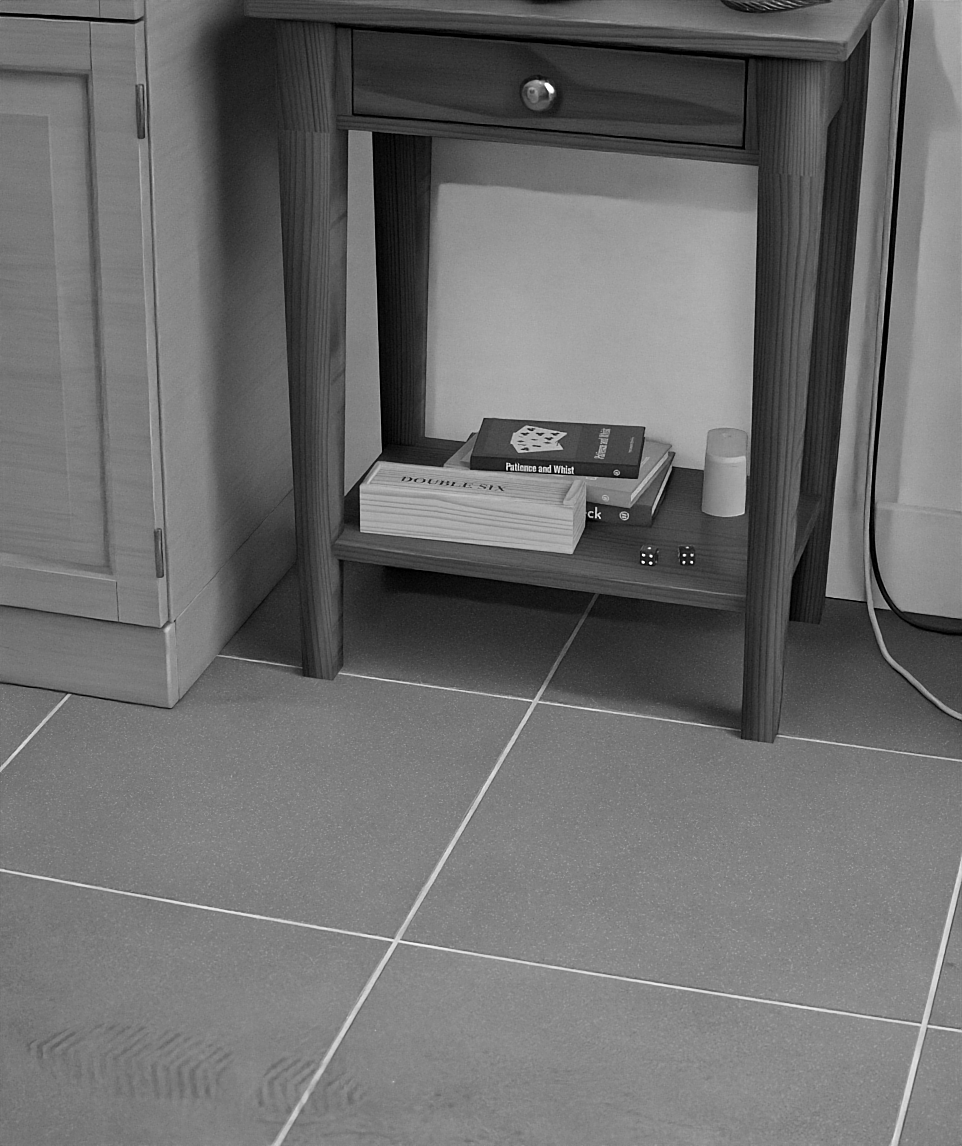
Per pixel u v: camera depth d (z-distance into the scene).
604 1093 1.978
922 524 2.705
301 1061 2.014
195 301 2.468
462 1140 1.923
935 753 2.471
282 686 2.591
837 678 2.613
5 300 2.400
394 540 2.551
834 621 2.732
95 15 2.256
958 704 2.562
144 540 2.460
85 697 2.565
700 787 2.412
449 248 2.749
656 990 2.107
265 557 2.757
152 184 2.331
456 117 2.329
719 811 2.372
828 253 2.551
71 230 2.354
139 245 2.335
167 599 2.504
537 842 2.321
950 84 2.524
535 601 2.772
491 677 2.612
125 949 2.155
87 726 2.510
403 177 2.647
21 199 2.352
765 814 2.367
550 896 2.238
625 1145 1.918
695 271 2.681
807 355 2.338
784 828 2.344
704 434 2.752
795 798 2.393
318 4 2.281
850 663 2.643
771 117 2.231
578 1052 2.027
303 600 2.572
